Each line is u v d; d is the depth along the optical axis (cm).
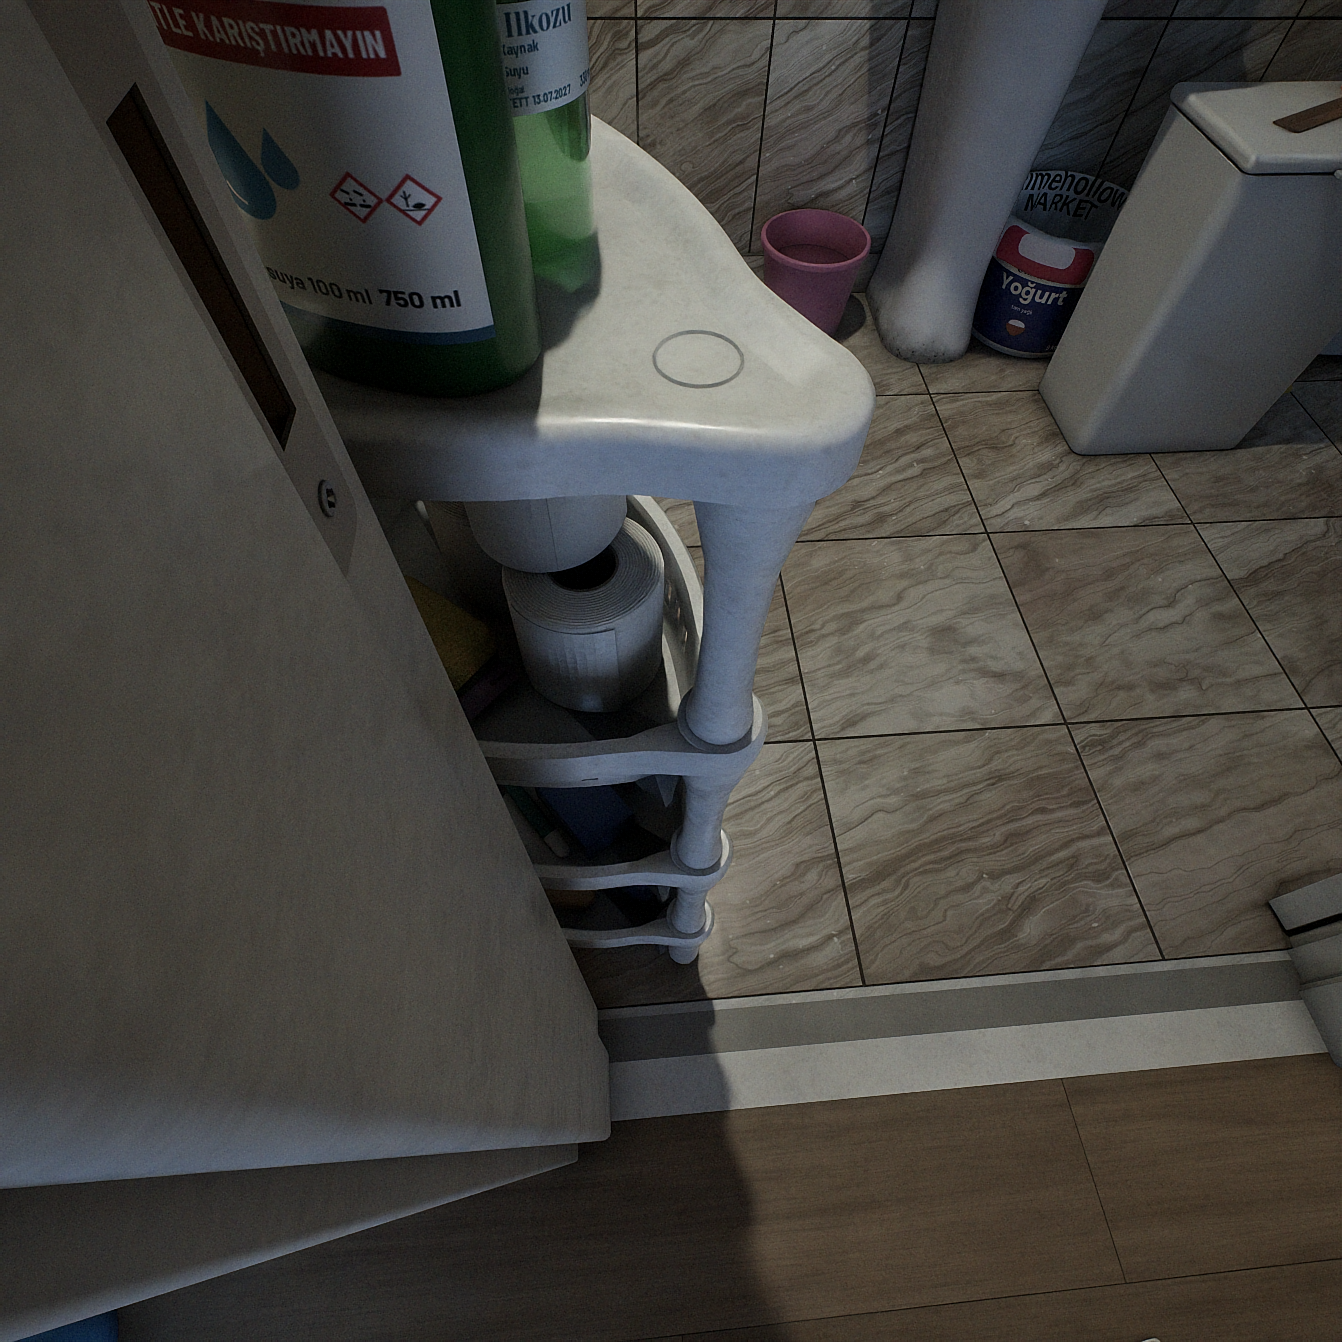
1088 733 114.6
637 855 66.1
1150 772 111.2
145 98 9.9
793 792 108.1
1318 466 148.8
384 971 14.1
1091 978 95.2
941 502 140.9
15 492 6.1
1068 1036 91.5
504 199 18.6
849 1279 78.4
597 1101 66.7
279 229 18.6
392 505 58.1
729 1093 87.3
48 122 6.7
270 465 10.6
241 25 14.9
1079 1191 83.0
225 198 12.2
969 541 135.6
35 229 6.5
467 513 42.0
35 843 6.1
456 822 20.4
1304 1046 91.5
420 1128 16.1
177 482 8.4
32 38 6.6
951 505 140.5
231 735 9.2
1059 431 152.7
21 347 6.3
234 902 9.0
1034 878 102.1
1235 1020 92.9
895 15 134.6
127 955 7.1
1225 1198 83.0
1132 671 121.0
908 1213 81.6
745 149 151.0
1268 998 94.4
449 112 16.2
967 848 104.2
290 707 10.8
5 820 5.8
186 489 8.5
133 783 7.3
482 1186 37.1
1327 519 140.9
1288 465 148.8
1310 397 160.7
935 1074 88.9
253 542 10.0
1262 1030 92.4
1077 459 148.2
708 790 43.9
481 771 30.0
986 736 113.9
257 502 10.2
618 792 69.3
